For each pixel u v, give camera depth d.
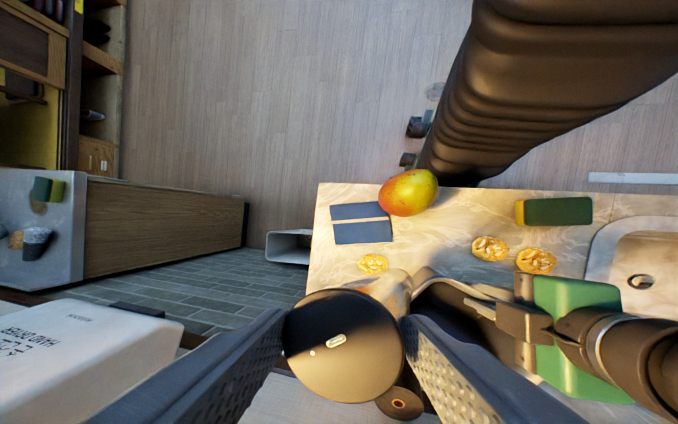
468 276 0.401
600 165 0.996
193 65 1.498
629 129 0.967
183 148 1.546
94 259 0.673
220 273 0.868
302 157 1.336
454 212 0.402
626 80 0.285
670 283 0.439
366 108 1.233
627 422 0.301
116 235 0.720
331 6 1.257
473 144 0.517
